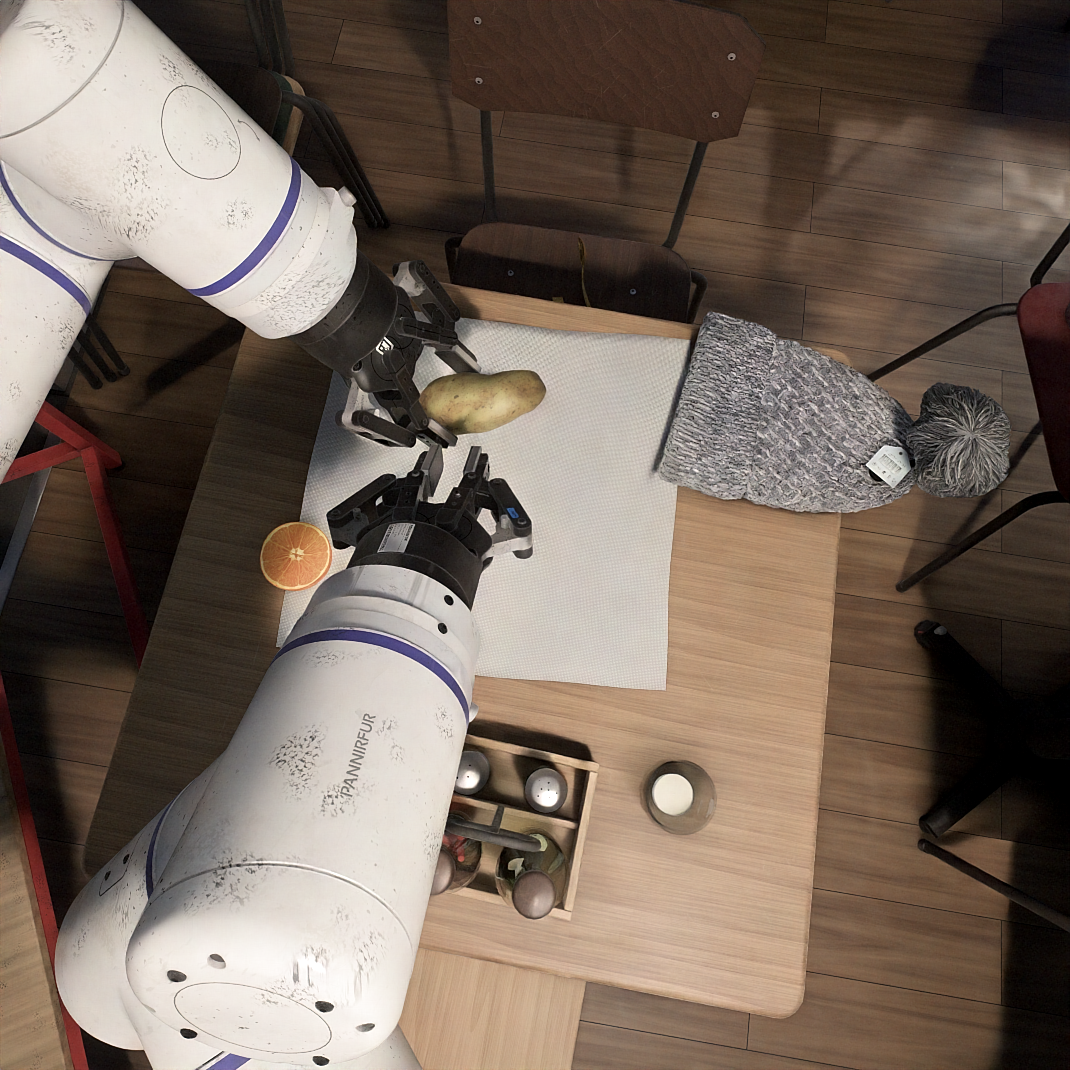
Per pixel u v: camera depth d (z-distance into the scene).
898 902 1.440
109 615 1.558
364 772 0.299
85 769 1.480
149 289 1.753
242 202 0.414
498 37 1.019
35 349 0.451
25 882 0.863
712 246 1.805
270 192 0.425
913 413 1.701
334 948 0.253
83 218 0.409
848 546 1.619
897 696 1.539
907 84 1.936
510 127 1.884
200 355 1.712
